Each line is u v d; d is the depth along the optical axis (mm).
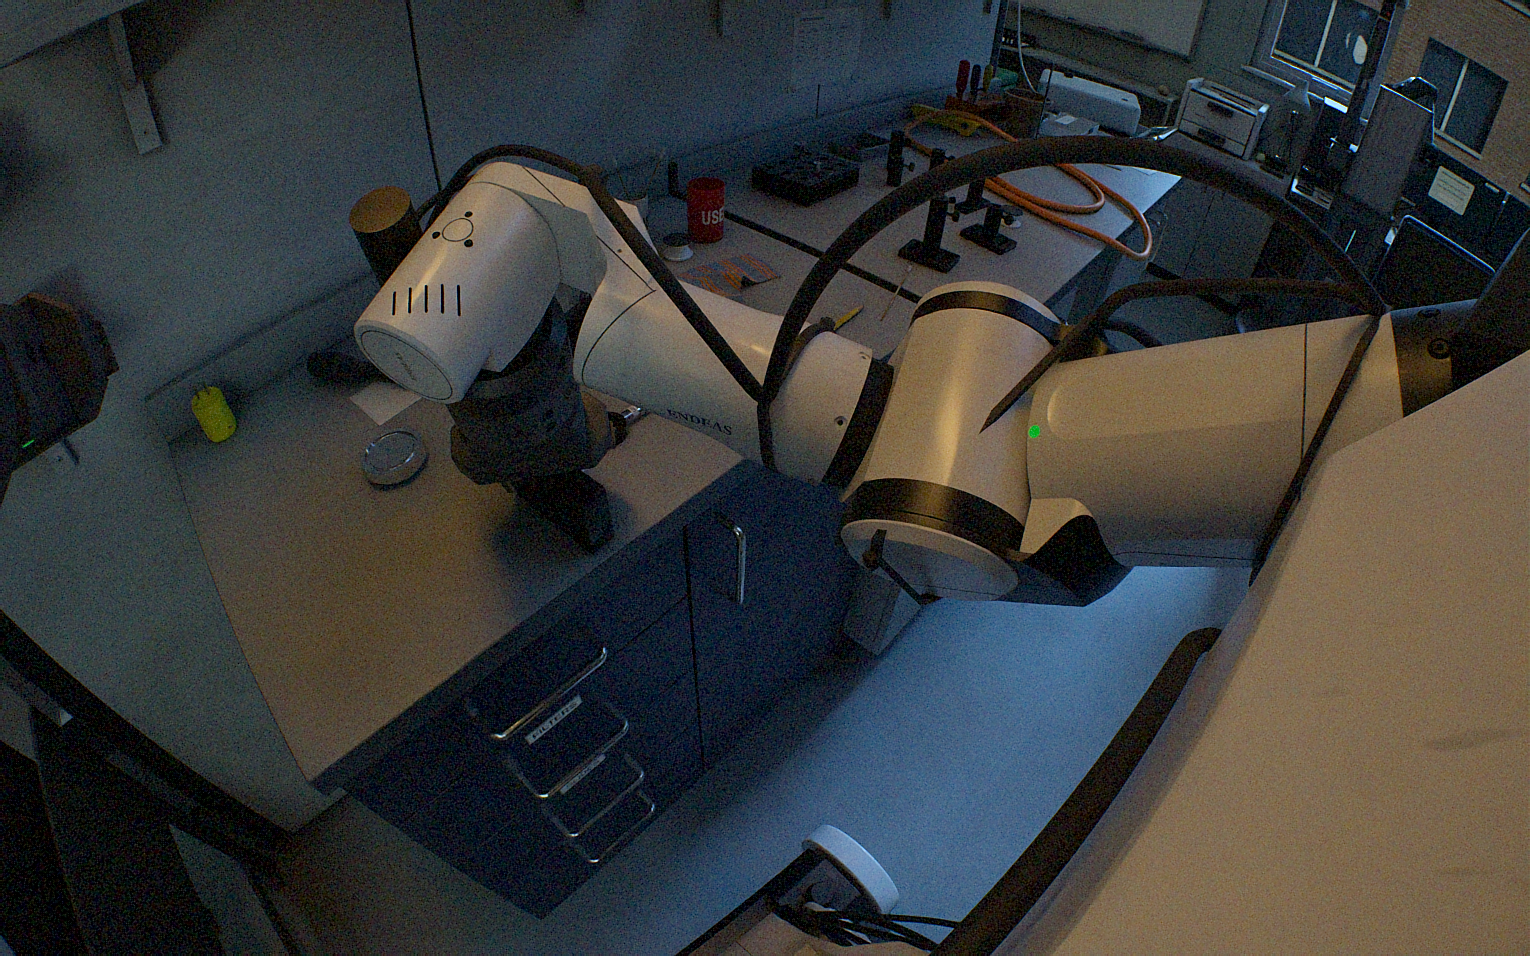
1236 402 195
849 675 1450
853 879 976
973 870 1145
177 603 708
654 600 699
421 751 517
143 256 507
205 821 1051
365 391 673
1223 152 2384
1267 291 210
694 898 1100
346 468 592
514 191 315
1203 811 53
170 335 572
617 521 566
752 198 1035
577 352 304
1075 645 1510
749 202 1024
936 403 272
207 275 579
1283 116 2382
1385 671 51
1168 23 2512
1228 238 2542
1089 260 967
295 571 505
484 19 671
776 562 899
